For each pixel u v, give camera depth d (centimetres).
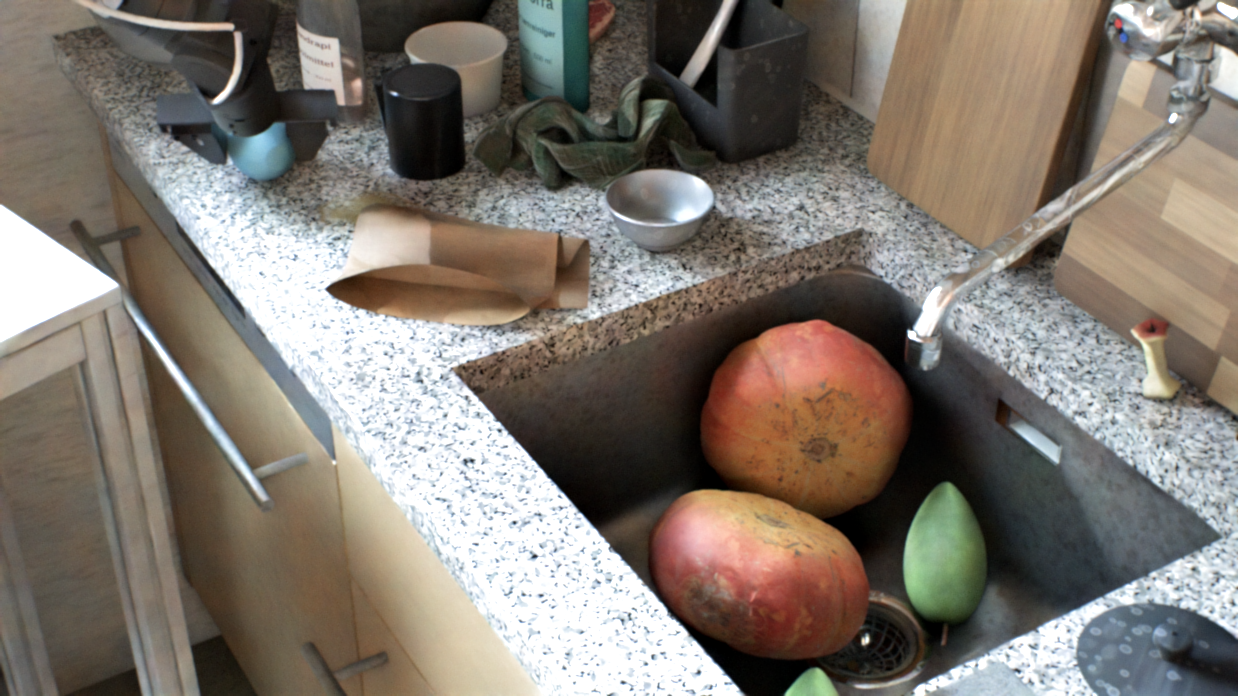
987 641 143.8
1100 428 134.0
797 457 148.2
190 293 178.3
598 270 147.7
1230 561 118.4
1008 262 123.1
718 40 167.0
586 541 120.1
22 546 215.2
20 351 139.1
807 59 176.2
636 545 153.3
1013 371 141.1
